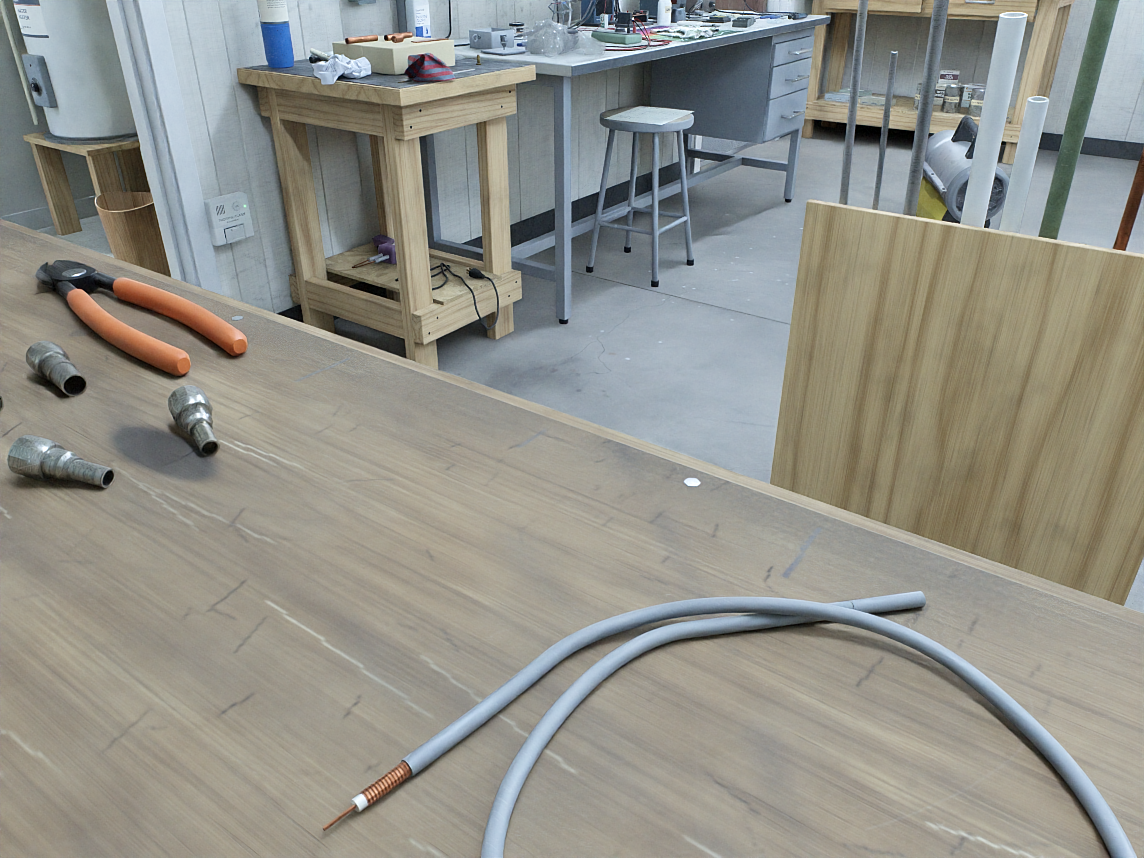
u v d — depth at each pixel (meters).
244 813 0.266
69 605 0.348
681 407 2.390
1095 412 1.288
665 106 3.882
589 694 0.307
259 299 2.659
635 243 3.625
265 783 0.275
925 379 1.418
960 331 1.355
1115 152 4.944
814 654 0.324
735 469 2.117
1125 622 0.339
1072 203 4.147
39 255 0.717
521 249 3.006
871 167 4.766
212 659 0.322
